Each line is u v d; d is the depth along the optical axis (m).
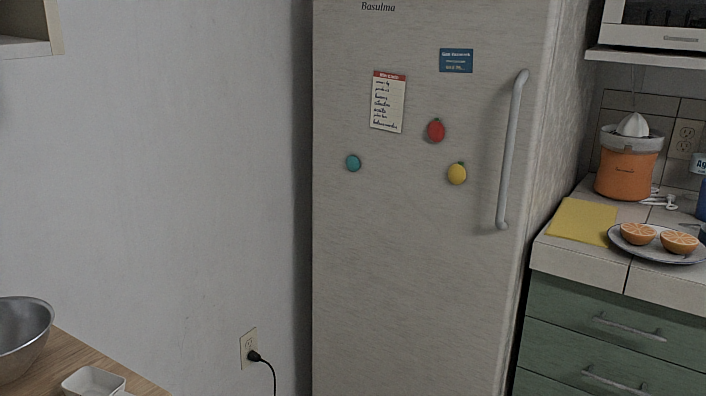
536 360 1.370
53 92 0.980
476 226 1.282
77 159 1.046
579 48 1.320
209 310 1.452
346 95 1.373
